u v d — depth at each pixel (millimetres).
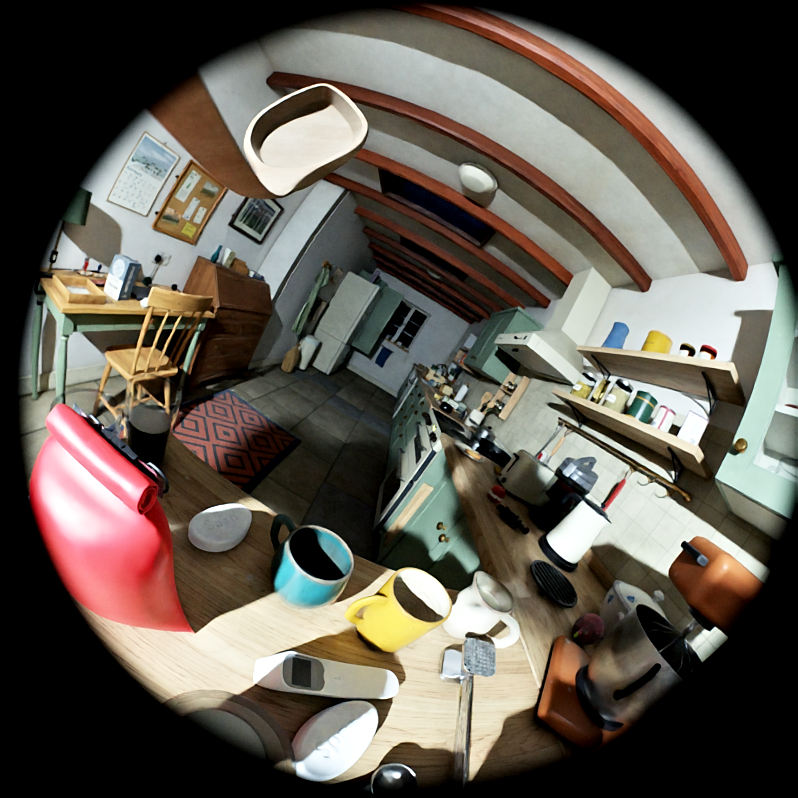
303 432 2408
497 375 2435
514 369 2428
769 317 372
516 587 471
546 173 964
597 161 687
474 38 377
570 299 1602
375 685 158
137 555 76
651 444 713
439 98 770
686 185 422
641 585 513
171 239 1096
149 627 88
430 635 274
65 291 393
